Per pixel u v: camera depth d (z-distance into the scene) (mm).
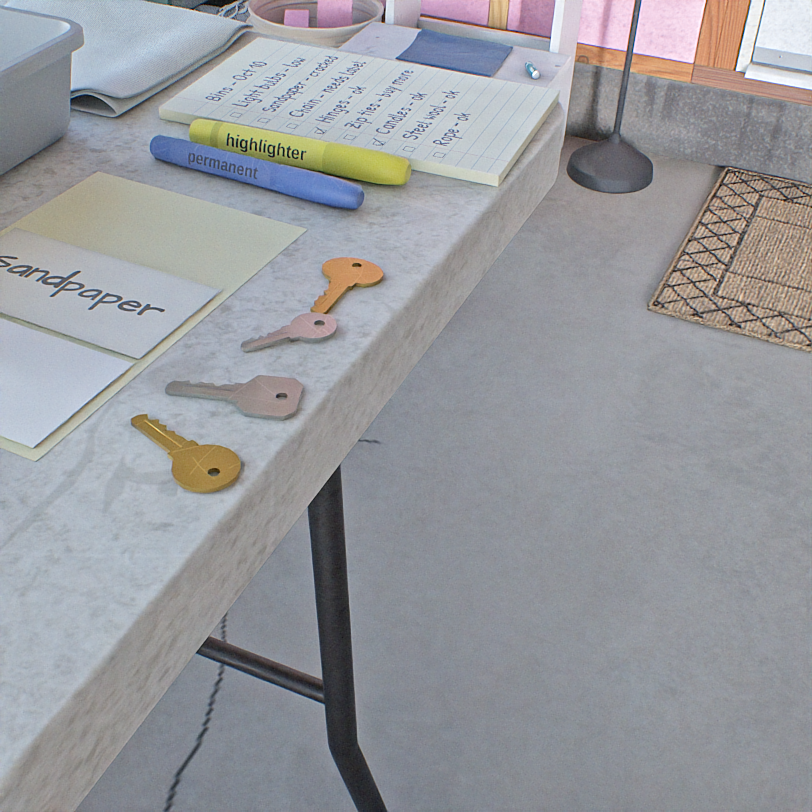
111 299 501
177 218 564
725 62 2213
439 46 2112
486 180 602
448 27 2316
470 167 604
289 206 578
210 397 449
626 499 1519
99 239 545
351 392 474
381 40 2143
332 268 527
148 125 649
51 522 392
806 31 2120
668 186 2256
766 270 1993
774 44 2156
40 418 434
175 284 513
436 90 686
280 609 1345
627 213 2161
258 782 1160
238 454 423
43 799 332
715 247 2055
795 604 1379
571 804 1151
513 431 1626
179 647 389
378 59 722
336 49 753
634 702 1255
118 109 652
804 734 1229
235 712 1227
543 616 1350
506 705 1246
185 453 420
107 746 360
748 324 1855
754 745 1215
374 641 1311
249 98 667
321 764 1179
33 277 514
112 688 352
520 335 1821
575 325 1849
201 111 650
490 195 595
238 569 417
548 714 1238
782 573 1419
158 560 379
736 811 1151
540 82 2005
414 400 1676
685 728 1230
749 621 1355
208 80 686
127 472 413
